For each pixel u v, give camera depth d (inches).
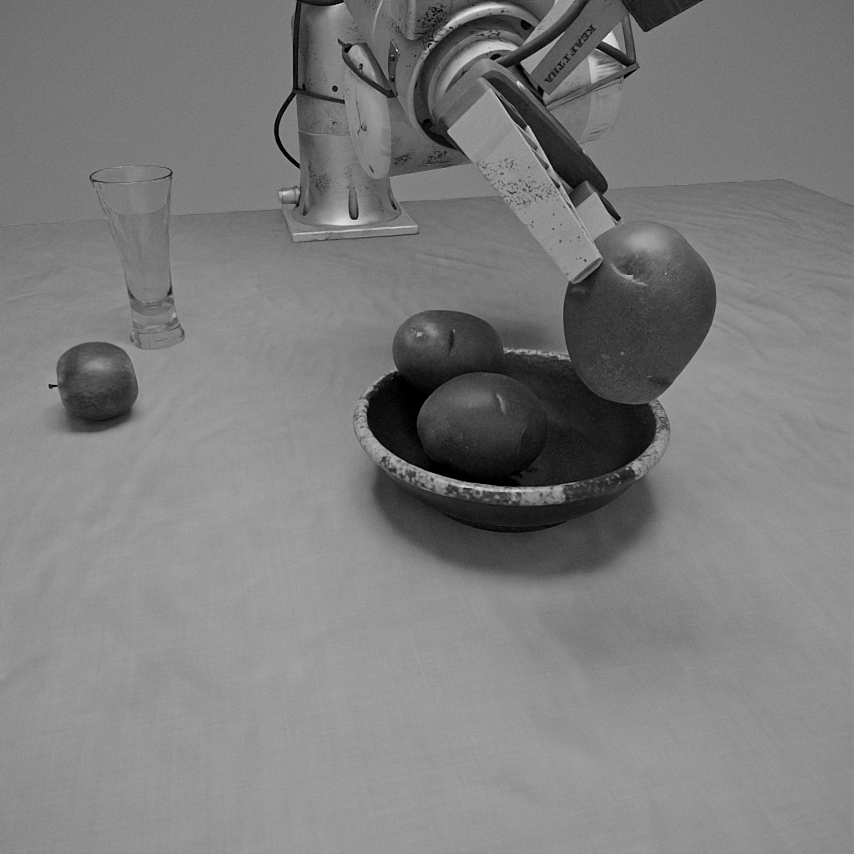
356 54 24.85
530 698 17.62
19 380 30.84
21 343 33.78
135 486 24.67
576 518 23.25
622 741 16.66
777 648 18.89
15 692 17.78
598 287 15.49
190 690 17.82
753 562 21.56
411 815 15.23
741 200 53.38
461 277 40.66
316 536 22.54
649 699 17.60
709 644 19.00
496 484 23.61
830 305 37.37
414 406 26.05
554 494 19.90
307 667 18.40
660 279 14.97
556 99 25.80
